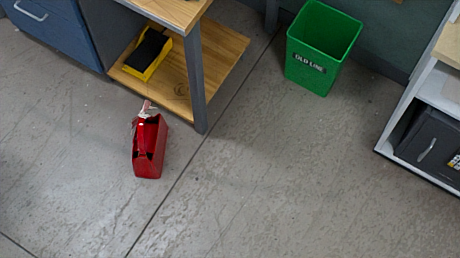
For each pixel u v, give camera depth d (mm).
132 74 2418
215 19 2647
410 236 2262
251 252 2245
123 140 2424
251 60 2565
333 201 2320
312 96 2497
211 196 2331
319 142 2417
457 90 1839
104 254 2242
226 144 2415
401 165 2354
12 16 2441
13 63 2568
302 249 2248
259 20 2644
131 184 2351
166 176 2364
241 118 2459
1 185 2349
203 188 2344
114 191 2340
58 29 2253
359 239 2261
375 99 2491
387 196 2326
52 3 2053
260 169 2373
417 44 2230
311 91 2496
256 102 2487
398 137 2308
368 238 2262
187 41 1757
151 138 2266
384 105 2480
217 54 2463
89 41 2208
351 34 2306
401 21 2170
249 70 2546
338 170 2370
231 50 2470
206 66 2441
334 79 2378
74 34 2200
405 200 2319
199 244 2257
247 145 2413
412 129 2030
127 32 2413
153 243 2259
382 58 2440
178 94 2392
